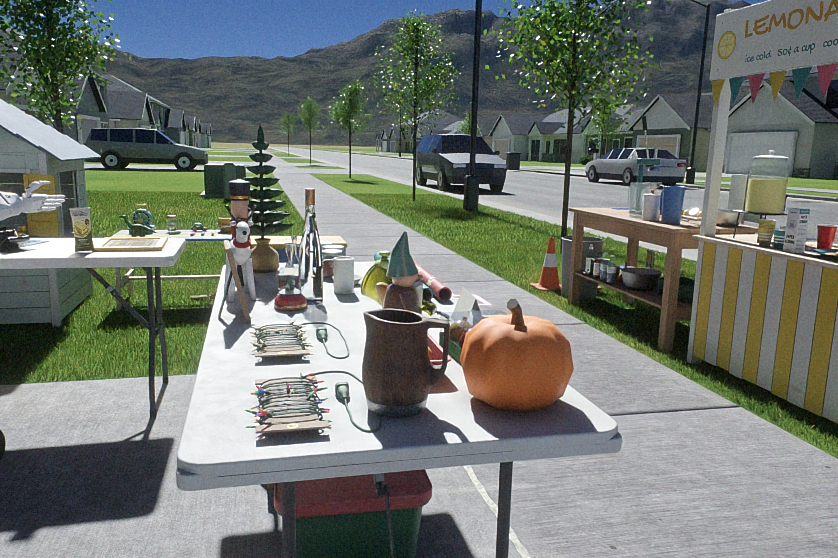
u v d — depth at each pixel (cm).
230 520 226.8
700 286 398.2
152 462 266.4
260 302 211.4
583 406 131.8
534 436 117.6
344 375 146.1
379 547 186.0
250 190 254.0
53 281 448.3
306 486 185.9
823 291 313.5
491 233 999.9
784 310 336.3
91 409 317.3
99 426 298.8
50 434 289.9
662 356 414.8
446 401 132.5
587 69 711.6
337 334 177.6
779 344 340.0
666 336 428.3
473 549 213.7
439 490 249.5
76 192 508.9
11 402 324.0
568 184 817.3
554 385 124.3
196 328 453.5
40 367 370.6
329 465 109.4
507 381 123.2
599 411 129.5
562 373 124.9
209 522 225.4
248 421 120.8
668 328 427.5
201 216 1115.7
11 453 272.1
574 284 550.4
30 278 445.1
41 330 443.1
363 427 119.3
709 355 391.9
